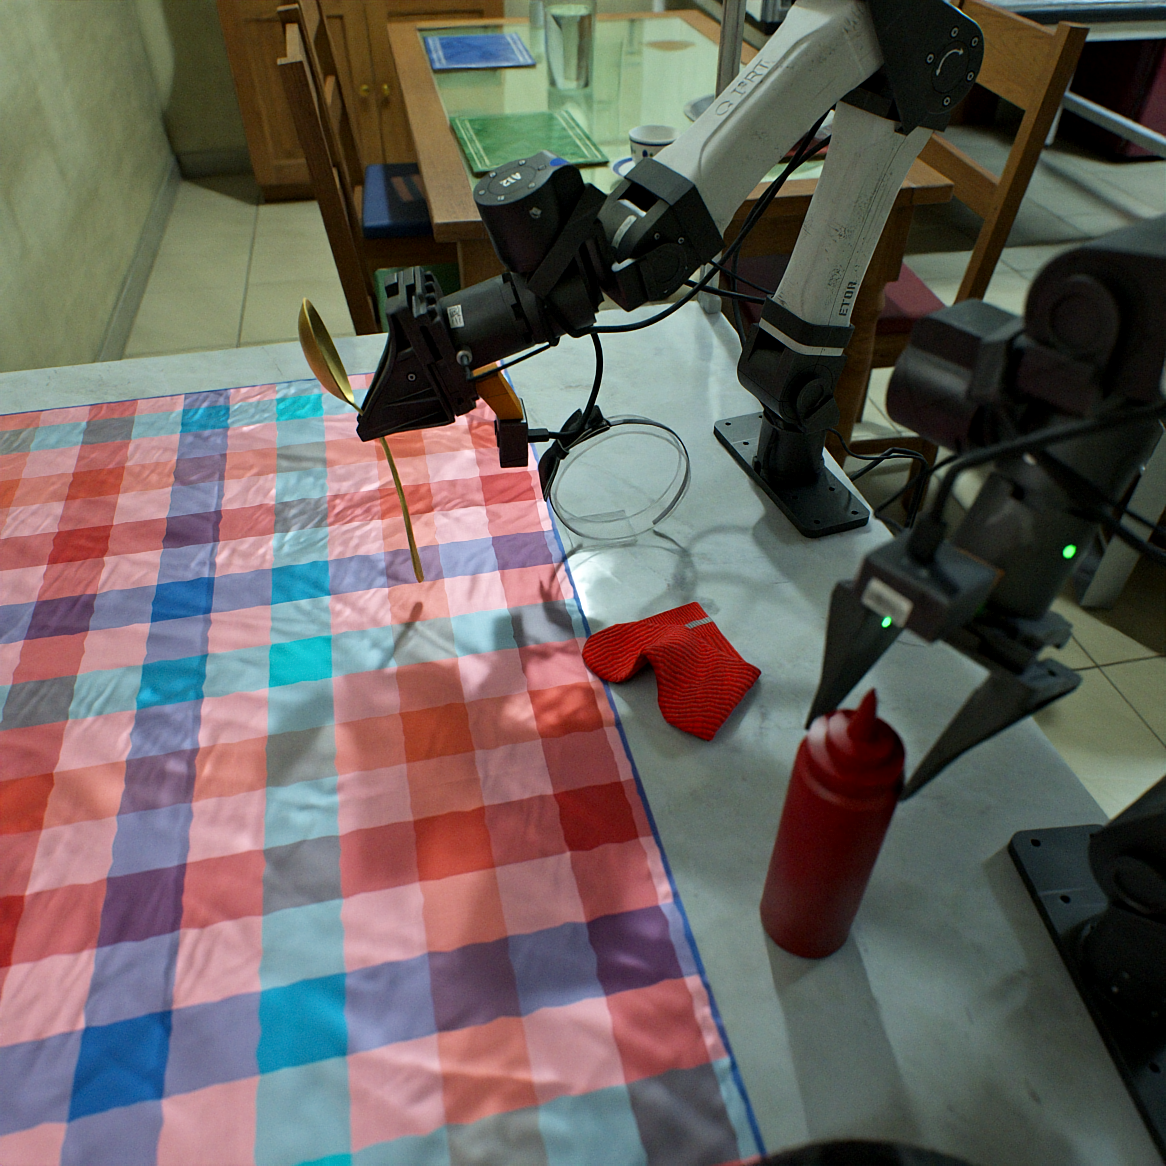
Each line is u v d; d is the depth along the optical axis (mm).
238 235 3236
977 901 585
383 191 2215
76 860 606
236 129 3611
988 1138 485
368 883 594
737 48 1022
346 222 1415
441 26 2269
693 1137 484
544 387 1063
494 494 907
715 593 801
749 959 557
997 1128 488
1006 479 463
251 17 3035
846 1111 494
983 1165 475
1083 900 574
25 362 1941
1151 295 360
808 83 655
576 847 613
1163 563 416
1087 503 419
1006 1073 509
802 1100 498
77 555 838
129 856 608
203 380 1075
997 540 444
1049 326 391
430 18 3146
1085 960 537
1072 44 1447
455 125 1640
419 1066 511
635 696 713
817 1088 503
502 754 671
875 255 1525
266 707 704
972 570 391
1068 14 2445
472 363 691
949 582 381
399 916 577
